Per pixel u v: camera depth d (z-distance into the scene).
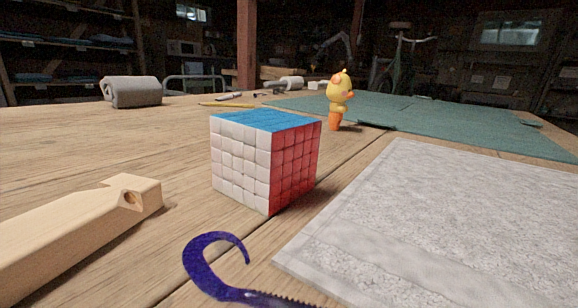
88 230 0.129
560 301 0.126
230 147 0.182
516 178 0.277
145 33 4.284
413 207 0.199
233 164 0.184
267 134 0.157
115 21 3.167
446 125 0.533
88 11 2.669
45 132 0.303
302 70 1.896
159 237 0.149
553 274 0.143
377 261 0.140
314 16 5.007
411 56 2.261
